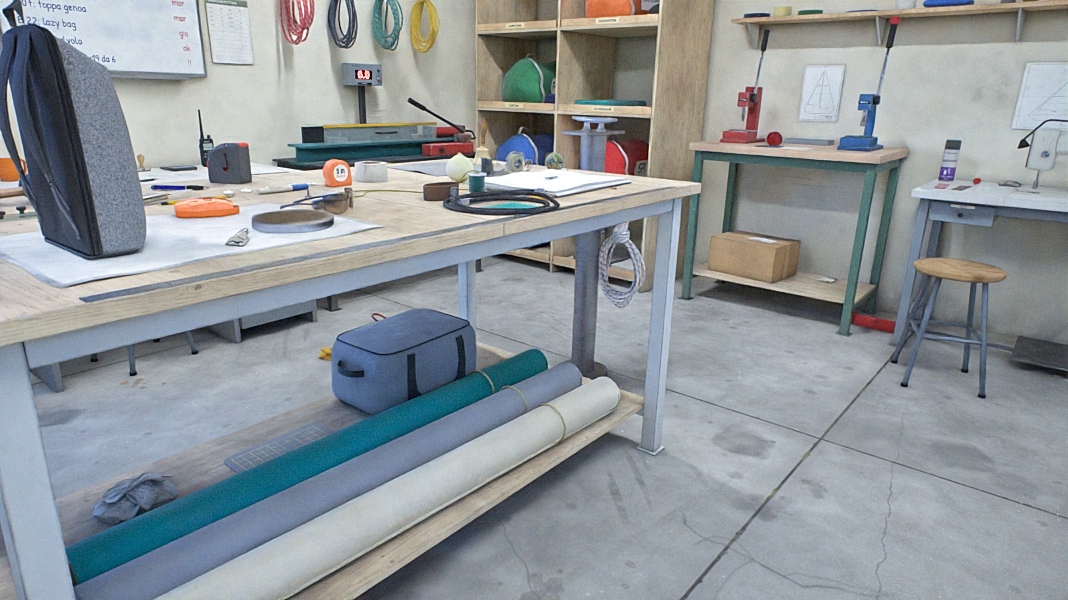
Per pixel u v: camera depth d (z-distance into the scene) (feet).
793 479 6.968
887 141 11.822
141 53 10.063
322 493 5.060
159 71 10.296
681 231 14.122
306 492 5.010
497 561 5.659
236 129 11.444
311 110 12.443
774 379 9.401
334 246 3.706
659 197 6.063
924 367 9.946
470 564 5.617
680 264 14.404
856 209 12.370
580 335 9.227
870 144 10.843
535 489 6.685
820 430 8.001
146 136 10.401
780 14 11.934
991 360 10.274
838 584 5.496
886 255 12.215
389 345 6.733
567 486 6.747
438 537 5.102
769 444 7.651
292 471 5.370
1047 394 9.140
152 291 2.848
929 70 11.219
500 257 15.886
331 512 4.768
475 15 14.497
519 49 15.688
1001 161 10.865
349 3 11.863
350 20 11.855
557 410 6.346
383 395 6.658
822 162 10.866
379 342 6.802
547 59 16.011
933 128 11.352
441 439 5.912
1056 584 5.578
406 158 12.526
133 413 8.056
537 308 12.228
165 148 10.644
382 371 6.585
